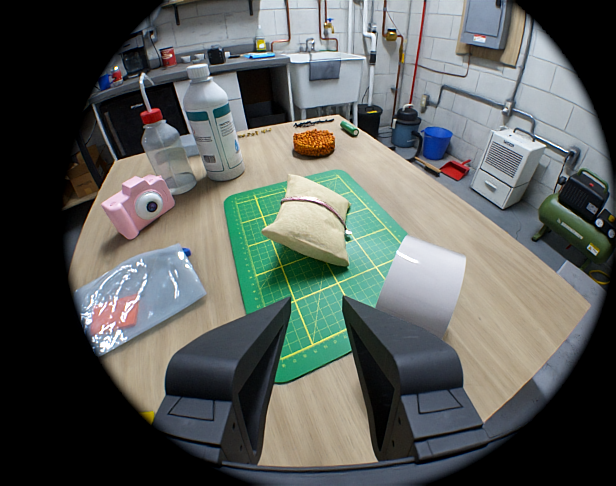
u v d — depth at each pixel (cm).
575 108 129.1
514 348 20.9
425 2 200.0
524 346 21.0
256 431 7.7
